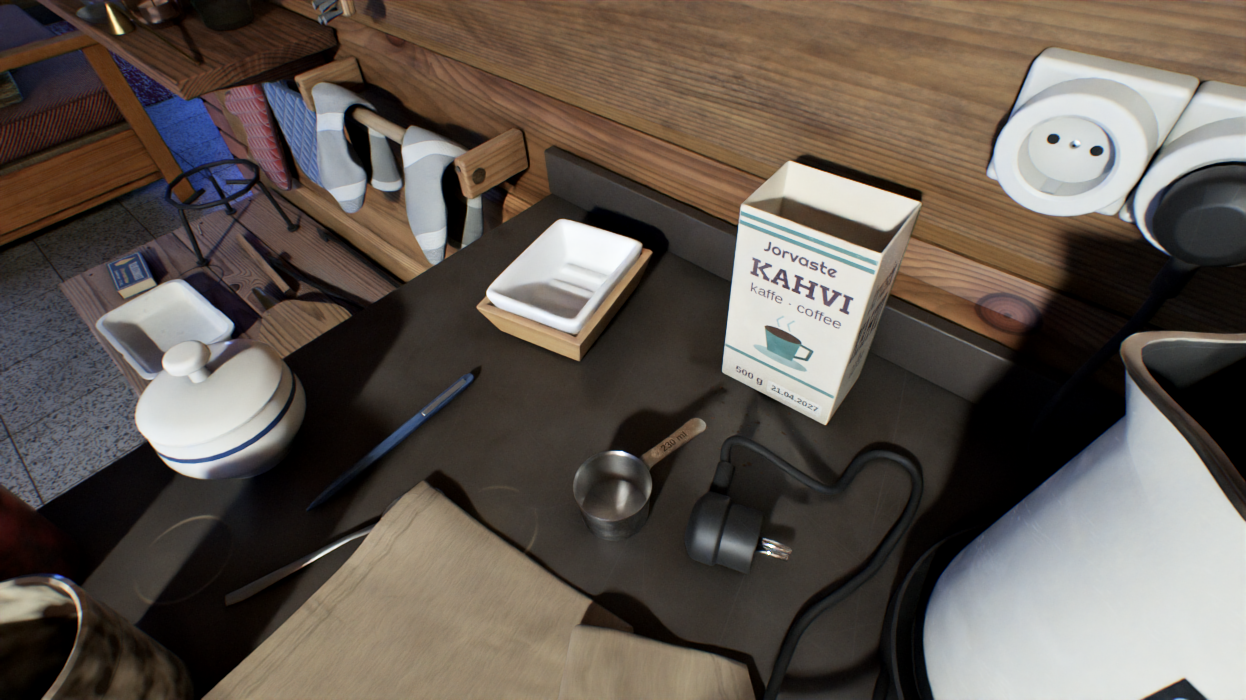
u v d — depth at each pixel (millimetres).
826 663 338
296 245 1321
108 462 1584
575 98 588
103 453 1603
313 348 526
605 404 469
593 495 415
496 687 336
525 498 417
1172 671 183
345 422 470
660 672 335
